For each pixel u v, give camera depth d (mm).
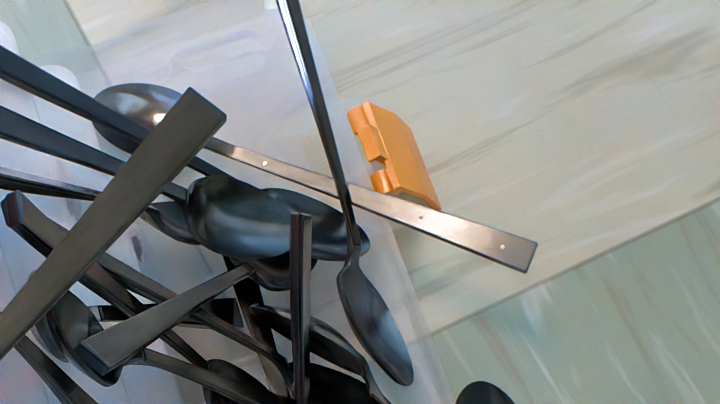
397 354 567
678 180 619
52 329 439
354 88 628
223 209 554
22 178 473
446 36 634
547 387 596
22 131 486
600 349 600
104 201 360
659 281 608
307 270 532
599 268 609
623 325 603
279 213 561
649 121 625
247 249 554
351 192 571
